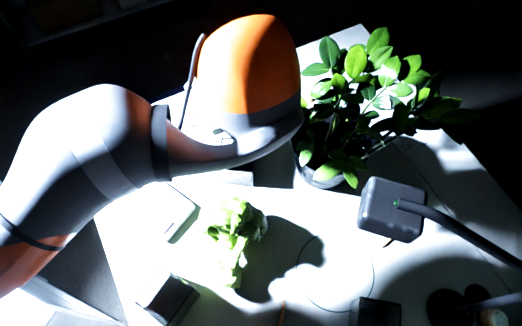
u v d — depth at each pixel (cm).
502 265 79.1
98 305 142.4
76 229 44.6
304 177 83.0
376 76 69.5
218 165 46.3
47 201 39.9
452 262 79.1
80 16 191.1
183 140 45.4
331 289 75.9
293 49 43.7
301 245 79.8
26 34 189.7
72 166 39.8
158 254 78.2
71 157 39.6
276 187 85.7
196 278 76.2
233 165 47.6
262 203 83.9
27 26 192.2
